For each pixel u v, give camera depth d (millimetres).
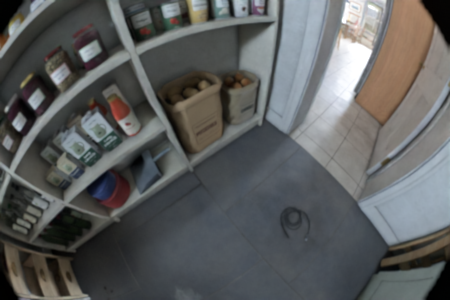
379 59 769
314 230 746
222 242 772
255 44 715
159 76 682
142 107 688
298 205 846
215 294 599
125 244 760
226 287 621
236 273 666
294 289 564
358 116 1229
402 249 369
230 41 769
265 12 509
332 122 1193
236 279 646
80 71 354
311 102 994
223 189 948
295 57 679
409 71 487
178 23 363
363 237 635
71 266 578
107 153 548
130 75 574
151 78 661
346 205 789
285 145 1091
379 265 461
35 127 205
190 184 980
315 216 792
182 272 678
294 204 853
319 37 483
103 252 709
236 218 844
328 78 1638
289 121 1032
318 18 404
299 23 508
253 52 770
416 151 335
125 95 627
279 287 588
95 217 743
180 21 364
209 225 831
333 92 1455
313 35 493
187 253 743
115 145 551
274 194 902
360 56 2563
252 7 453
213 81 737
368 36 3504
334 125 1172
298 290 554
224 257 723
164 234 807
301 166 988
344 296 435
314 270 607
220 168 1029
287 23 559
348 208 775
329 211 792
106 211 755
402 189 395
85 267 611
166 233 810
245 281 634
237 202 898
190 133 782
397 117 727
